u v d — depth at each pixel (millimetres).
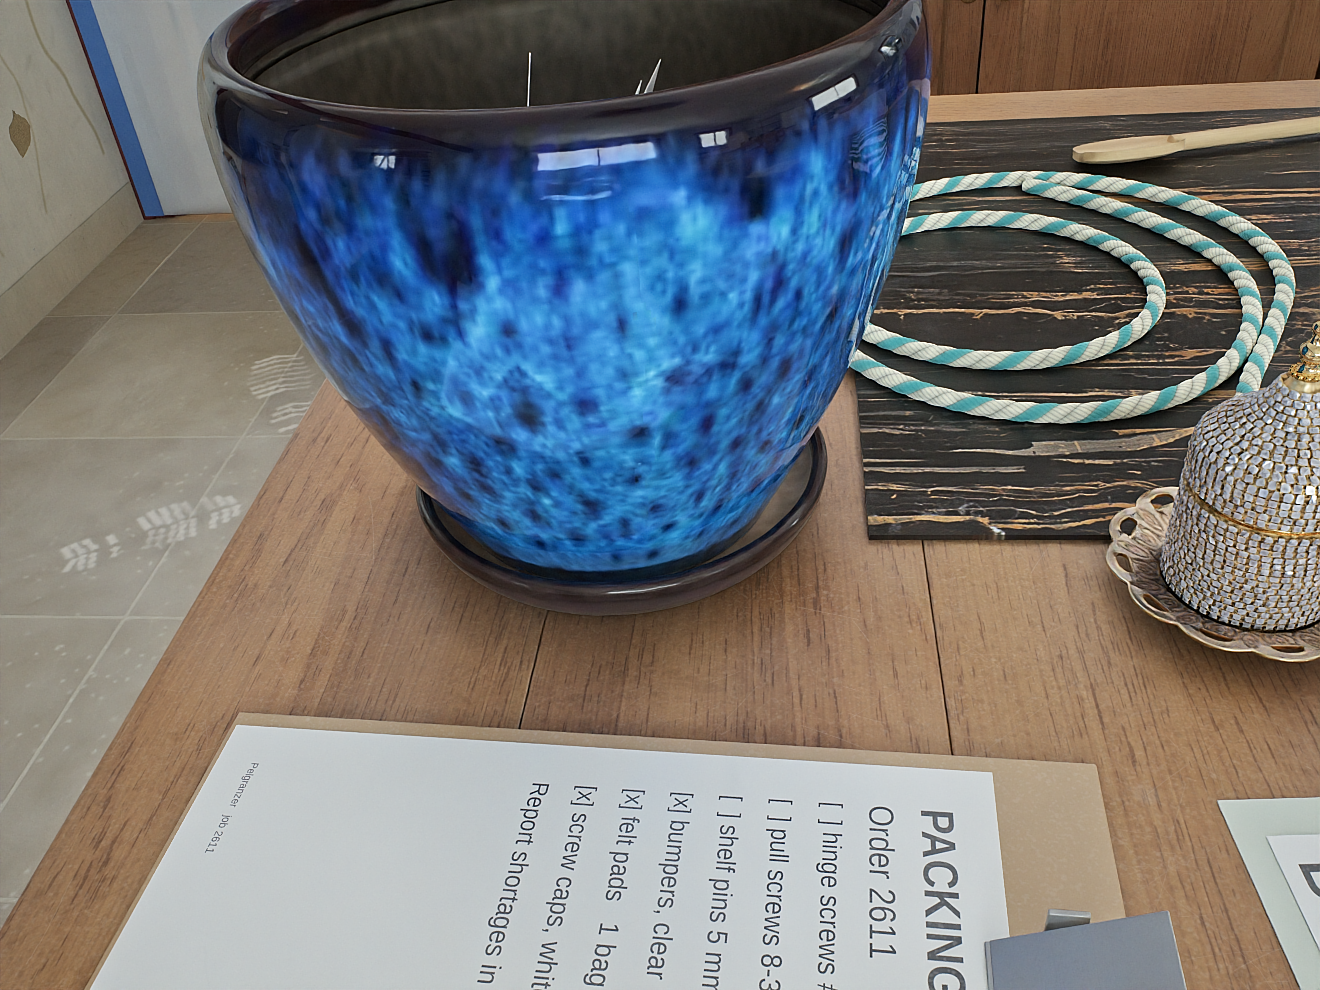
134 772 438
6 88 2358
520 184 323
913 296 681
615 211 328
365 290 359
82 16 2565
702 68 536
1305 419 410
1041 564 493
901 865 378
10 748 1492
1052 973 336
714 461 417
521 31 535
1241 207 742
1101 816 388
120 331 2393
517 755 427
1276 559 424
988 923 360
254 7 435
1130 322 640
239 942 374
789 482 536
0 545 1839
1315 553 421
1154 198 753
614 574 478
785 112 333
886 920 363
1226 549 435
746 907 370
